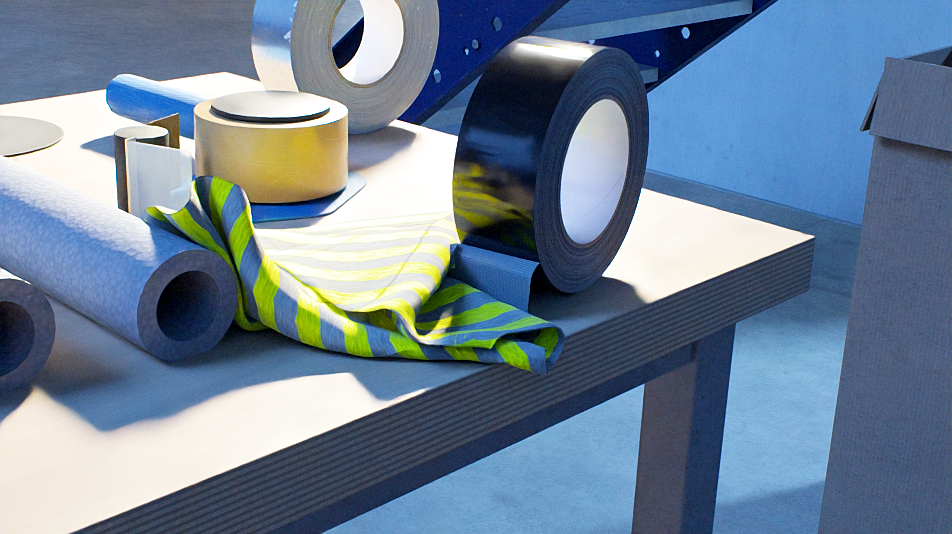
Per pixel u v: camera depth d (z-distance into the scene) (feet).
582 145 2.463
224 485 1.725
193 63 17.767
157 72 17.162
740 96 12.779
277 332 2.151
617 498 7.382
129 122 3.375
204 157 2.772
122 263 2.009
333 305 2.175
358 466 1.902
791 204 12.656
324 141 2.759
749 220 2.806
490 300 2.209
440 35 7.710
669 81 13.305
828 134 12.225
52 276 2.131
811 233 11.944
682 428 2.778
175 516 1.679
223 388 1.949
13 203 2.244
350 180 2.946
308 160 2.744
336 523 2.072
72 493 1.653
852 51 11.880
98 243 2.067
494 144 2.177
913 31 11.451
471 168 2.200
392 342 2.057
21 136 3.185
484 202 2.203
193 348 2.051
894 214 6.212
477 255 2.253
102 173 2.947
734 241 2.672
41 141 3.150
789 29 12.261
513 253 2.235
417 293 2.078
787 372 9.069
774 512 7.304
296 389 1.956
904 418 6.414
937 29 11.302
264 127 2.694
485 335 2.059
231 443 1.792
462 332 2.088
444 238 2.275
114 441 1.784
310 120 2.762
